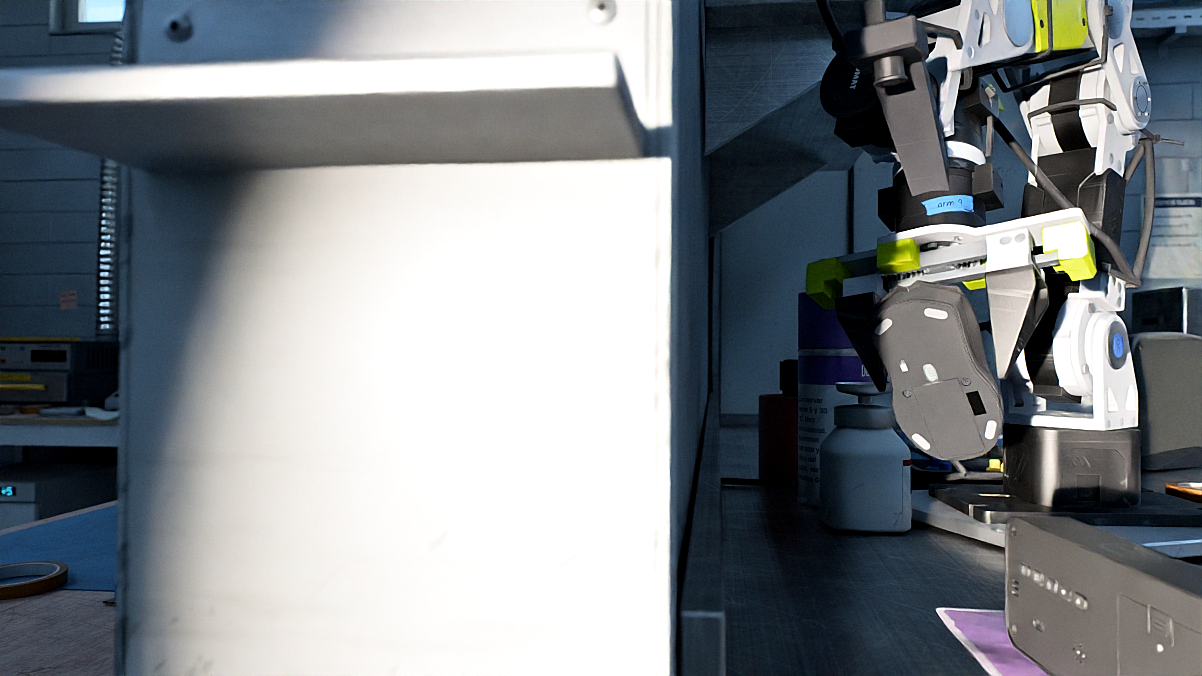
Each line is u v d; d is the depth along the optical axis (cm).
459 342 23.7
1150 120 312.4
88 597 84.0
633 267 23.2
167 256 24.9
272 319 24.4
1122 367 67.2
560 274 23.4
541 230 23.5
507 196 23.6
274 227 24.5
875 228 156.7
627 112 18.5
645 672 23.0
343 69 17.2
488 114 18.5
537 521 23.4
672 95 24.0
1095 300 66.2
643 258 23.1
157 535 24.8
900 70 46.3
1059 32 62.4
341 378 24.2
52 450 365.1
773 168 134.5
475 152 22.2
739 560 58.4
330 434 24.2
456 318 23.8
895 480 66.9
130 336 25.0
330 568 24.1
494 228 23.7
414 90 17.1
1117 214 68.6
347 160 23.2
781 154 127.4
